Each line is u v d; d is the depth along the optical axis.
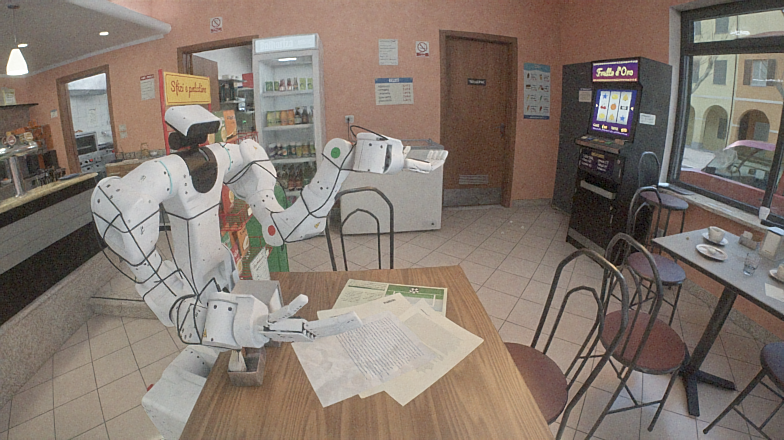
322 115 2.981
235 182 0.943
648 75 1.798
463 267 2.518
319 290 0.948
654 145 1.988
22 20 1.349
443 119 3.483
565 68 3.085
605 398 1.146
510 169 3.746
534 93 3.474
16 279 1.240
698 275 1.716
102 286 2.066
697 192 1.848
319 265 2.605
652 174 2.070
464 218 3.581
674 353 0.825
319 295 0.922
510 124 3.584
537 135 3.650
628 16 2.146
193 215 0.725
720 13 1.343
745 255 0.908
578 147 3.062
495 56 3.402
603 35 2.539
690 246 1.059
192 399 0.863
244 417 0.497
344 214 3.051
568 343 1.560
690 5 1.535
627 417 1.012
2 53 1.723
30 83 2.681
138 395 1.303
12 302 1.183
